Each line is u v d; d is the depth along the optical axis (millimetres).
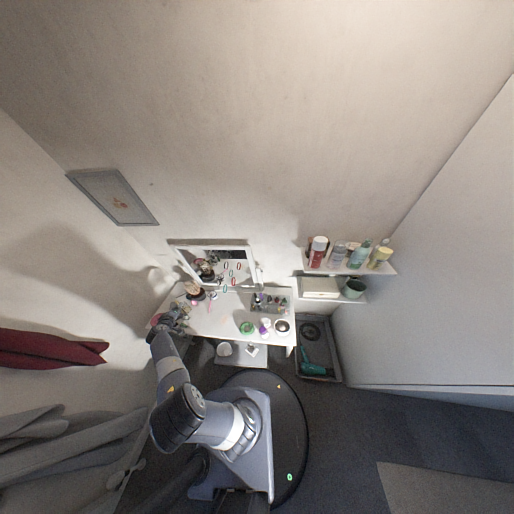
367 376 839
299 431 856
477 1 276
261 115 430
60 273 627
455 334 418
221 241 857
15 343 463
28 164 545
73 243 665
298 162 509
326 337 1429
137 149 538
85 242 706
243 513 430
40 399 579
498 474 816
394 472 843
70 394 661
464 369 396
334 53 336
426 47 317
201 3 310
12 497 520
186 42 349
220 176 576
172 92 415
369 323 825
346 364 1108
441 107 378
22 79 432
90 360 666
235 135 472
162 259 1078
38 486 576
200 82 395
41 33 364
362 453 906
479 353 367
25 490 547
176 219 770
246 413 543
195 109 437
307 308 1436
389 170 495
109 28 347
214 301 1096
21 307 534
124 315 885
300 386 1171
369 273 623
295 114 420
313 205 622
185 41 348
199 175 583
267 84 383
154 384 1101
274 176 552
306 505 794
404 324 591
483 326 360
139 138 511
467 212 394
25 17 349
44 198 583
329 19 306
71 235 659
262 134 462
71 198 657
